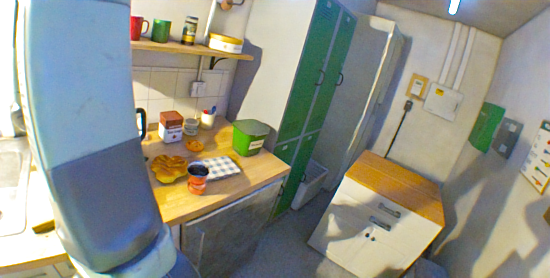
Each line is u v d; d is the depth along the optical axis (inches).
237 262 41.49
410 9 100.04
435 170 93.70
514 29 54.42
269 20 45.08
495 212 32.65
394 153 109.30
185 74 42.19
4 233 7.90
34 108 2.67
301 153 59.10
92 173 3.75
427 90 97.26
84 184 3.51
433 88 91.25
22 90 2.89
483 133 55.86
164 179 26.10
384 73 84.61
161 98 39.76
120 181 4.47
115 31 4.34
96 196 3.75
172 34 36.99
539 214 17.48
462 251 37.20
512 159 35.63
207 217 26.41
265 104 46.59
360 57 79.94
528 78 38.65
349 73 83.25
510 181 32.42
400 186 51.12
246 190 31.33
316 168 89.01
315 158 94.55
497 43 71.11
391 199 44.93
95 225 3.55
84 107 3.68
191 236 25.12
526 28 44.30
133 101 5.11
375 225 47.13
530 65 38.61
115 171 4.37
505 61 61.27
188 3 36.86
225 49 38.99
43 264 9.14
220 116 53.64
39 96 2.71
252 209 35.53
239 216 33.00
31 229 10.56
